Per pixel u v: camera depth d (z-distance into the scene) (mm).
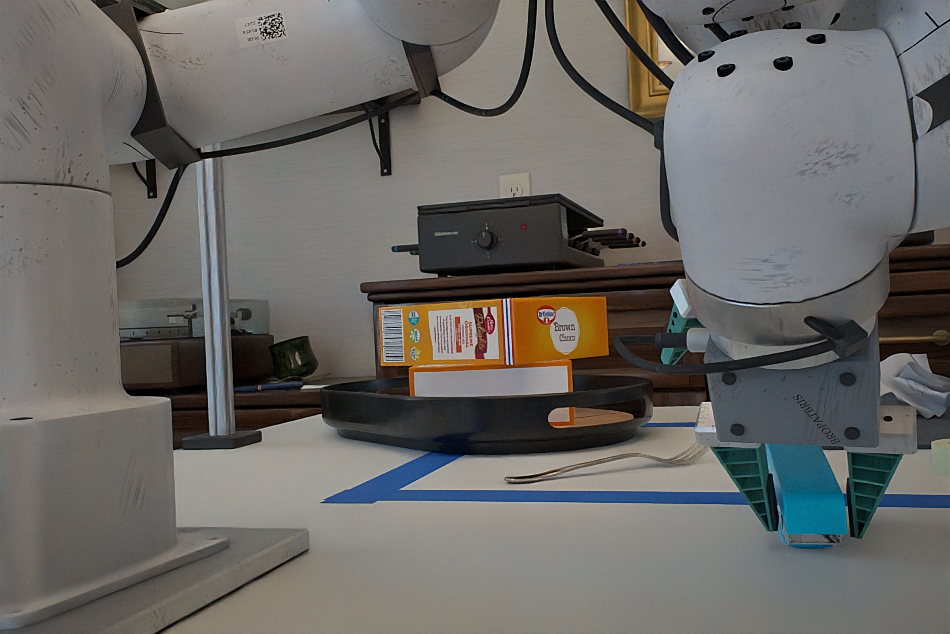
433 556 466
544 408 788
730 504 557
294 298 2115
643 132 1881
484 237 1434
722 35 391
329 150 2086
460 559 457
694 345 412
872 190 316
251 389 1673
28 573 357
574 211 1554
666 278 1364
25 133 397
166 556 422
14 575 357
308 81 532
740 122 314
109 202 435
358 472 750
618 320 1391
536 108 1946
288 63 528
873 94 308
